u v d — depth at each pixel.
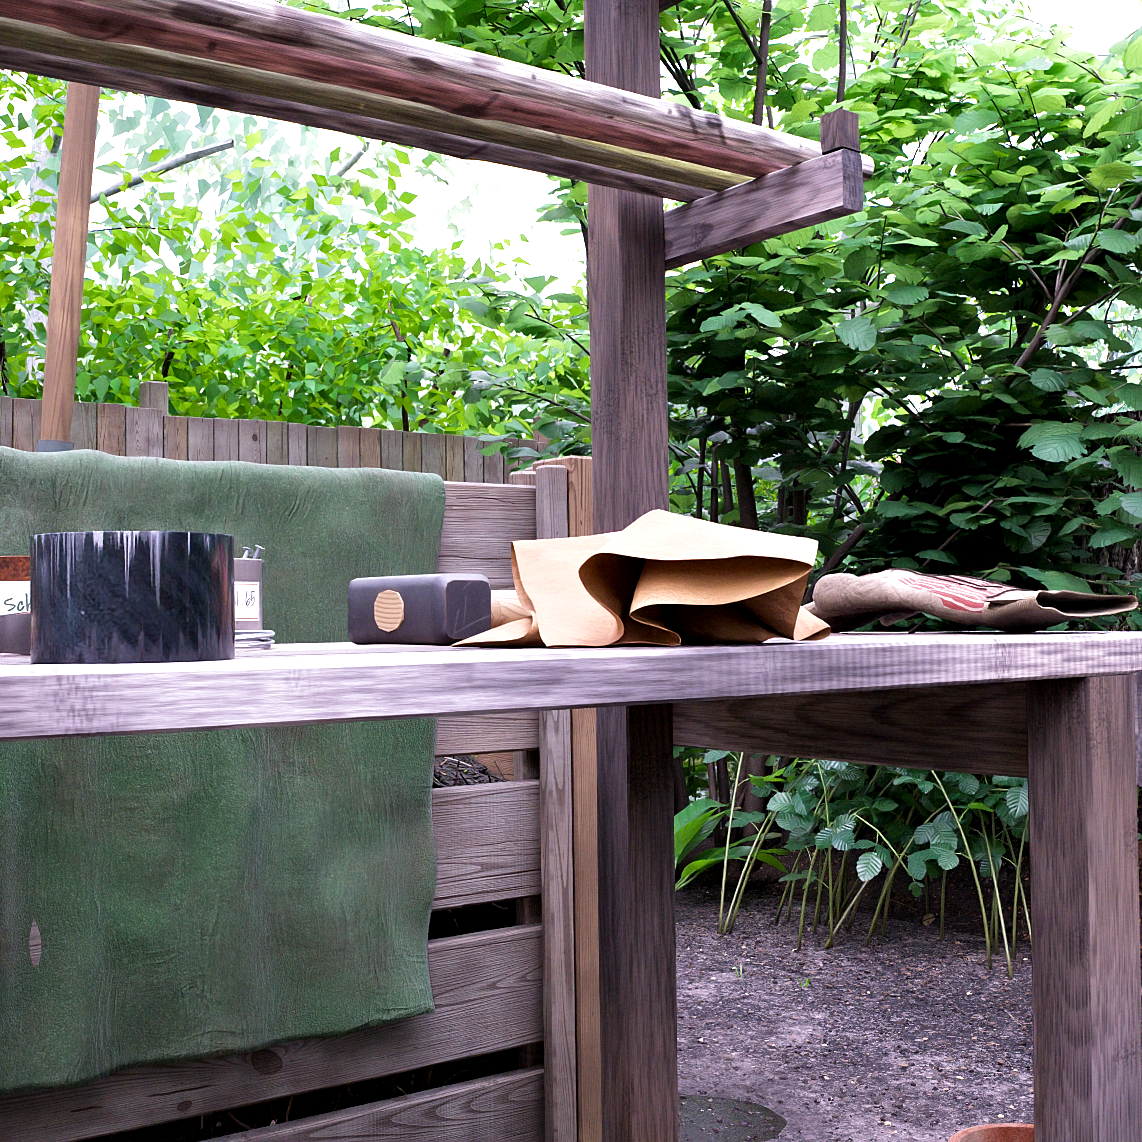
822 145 1.092
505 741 1.457
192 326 6.008
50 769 1.182
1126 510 3.009
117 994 1.205
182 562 0.563
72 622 0.553
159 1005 1.221
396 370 5.204
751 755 4.126
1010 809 3.036
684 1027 2.681
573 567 0.796
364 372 6.621
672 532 0.713
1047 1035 0.871
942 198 3.431
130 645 0.552
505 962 1.447
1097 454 3.177
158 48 0.865
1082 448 3.226
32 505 1.185
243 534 1.290
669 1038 1.214
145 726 0.516
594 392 1.238
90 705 0.505
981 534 3.690
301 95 0.957
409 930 1.377
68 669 0.503
